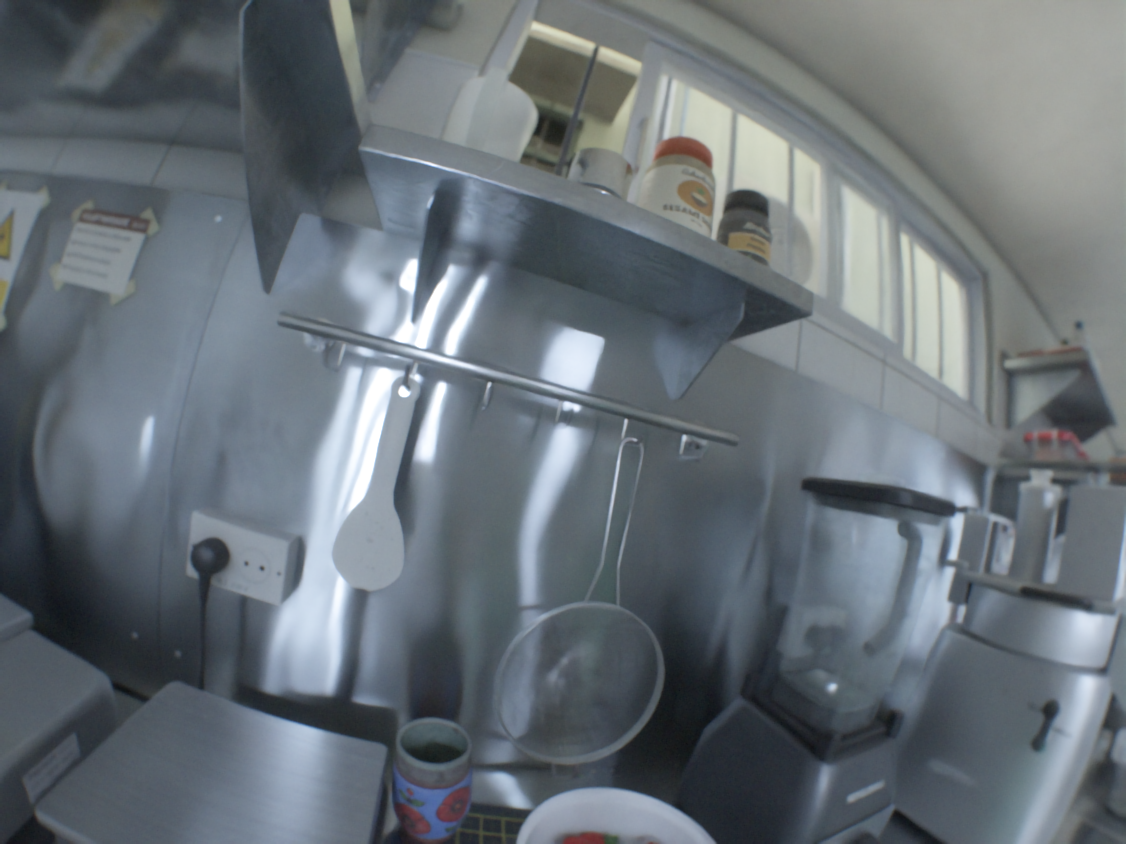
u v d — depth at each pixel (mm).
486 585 454
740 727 386
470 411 458
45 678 181
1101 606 216
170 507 362
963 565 436
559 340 487
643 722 375
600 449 495
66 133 301
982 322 865
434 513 443
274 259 390
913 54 511
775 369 570
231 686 365
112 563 332
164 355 366
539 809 302
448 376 454
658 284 434
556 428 414
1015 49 362
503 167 317
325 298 421
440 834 284
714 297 427
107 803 123
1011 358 880
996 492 794
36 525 296
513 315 475
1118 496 241
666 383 521
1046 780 188
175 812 152
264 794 212
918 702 405
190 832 144
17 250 287
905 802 335
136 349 355
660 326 523
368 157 298
